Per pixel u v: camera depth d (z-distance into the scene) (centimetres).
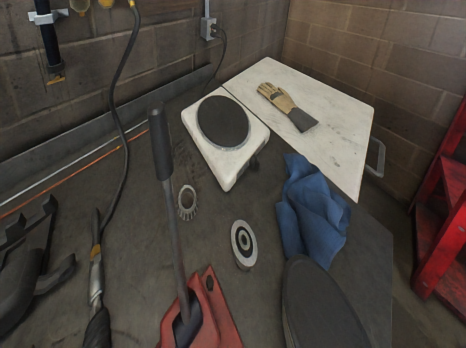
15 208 35.3
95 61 48.2
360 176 46.1
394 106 90.2
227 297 26.0
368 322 24.2
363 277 27.8
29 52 38.7
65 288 26.7
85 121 49.7
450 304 59.3
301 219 31.3
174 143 48.5
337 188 39.3
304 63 128.5
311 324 20.8
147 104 60.0
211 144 44.0
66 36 42.5
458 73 72.6
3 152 39.1
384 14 89.3
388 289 26.7
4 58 36.3
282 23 131.7
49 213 33.3
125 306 25.3
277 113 66.5
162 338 19.6
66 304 25.4
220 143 43.5
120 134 46.4
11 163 38.5
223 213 35.1
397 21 85.7
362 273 28.2
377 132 97.3
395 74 88.6
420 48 80.6
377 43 92.9
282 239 31.0
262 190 38.9
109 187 39.3
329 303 22.1
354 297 26.1
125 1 50.2
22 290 23.5
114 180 40.6
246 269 27.8
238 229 30.6
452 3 71.8
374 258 29.6
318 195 34.8
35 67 39.8
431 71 78.5
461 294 60.9
